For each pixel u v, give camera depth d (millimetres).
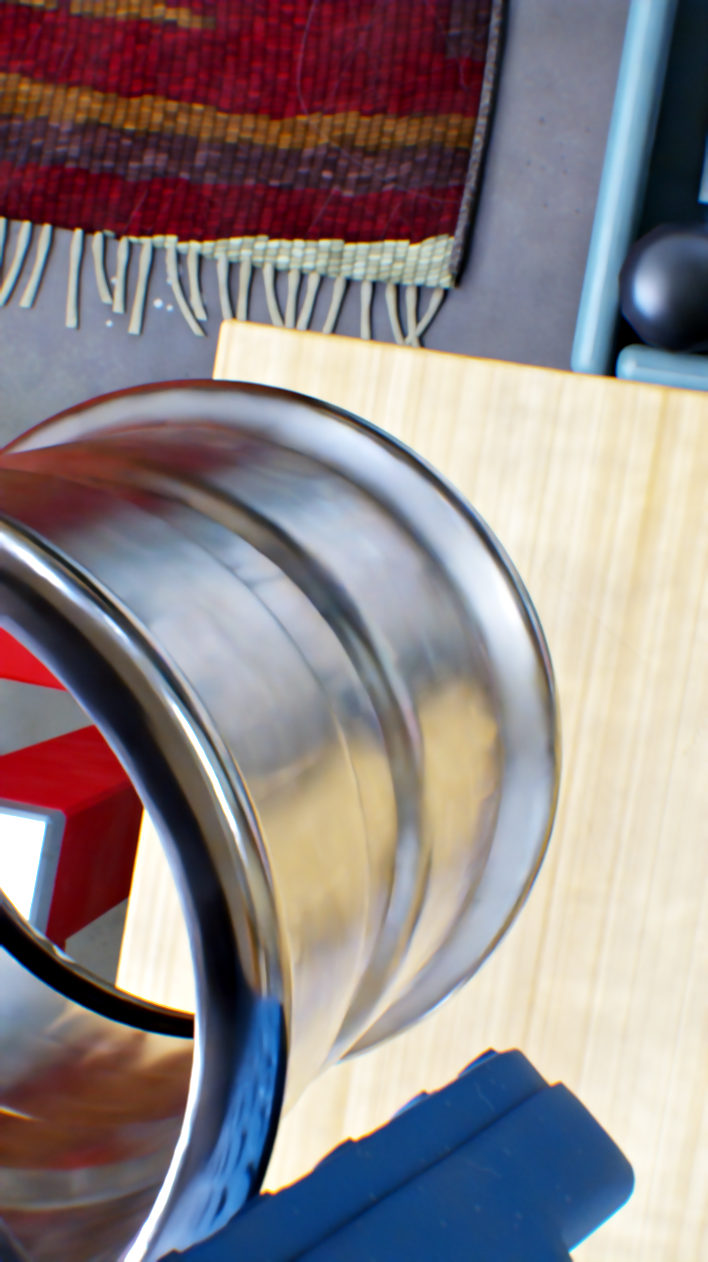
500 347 1292
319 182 1294
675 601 393
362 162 1291
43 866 580
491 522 396
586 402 394
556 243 1286
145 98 1304
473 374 396
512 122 1286
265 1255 118
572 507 395
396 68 1287
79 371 1319
